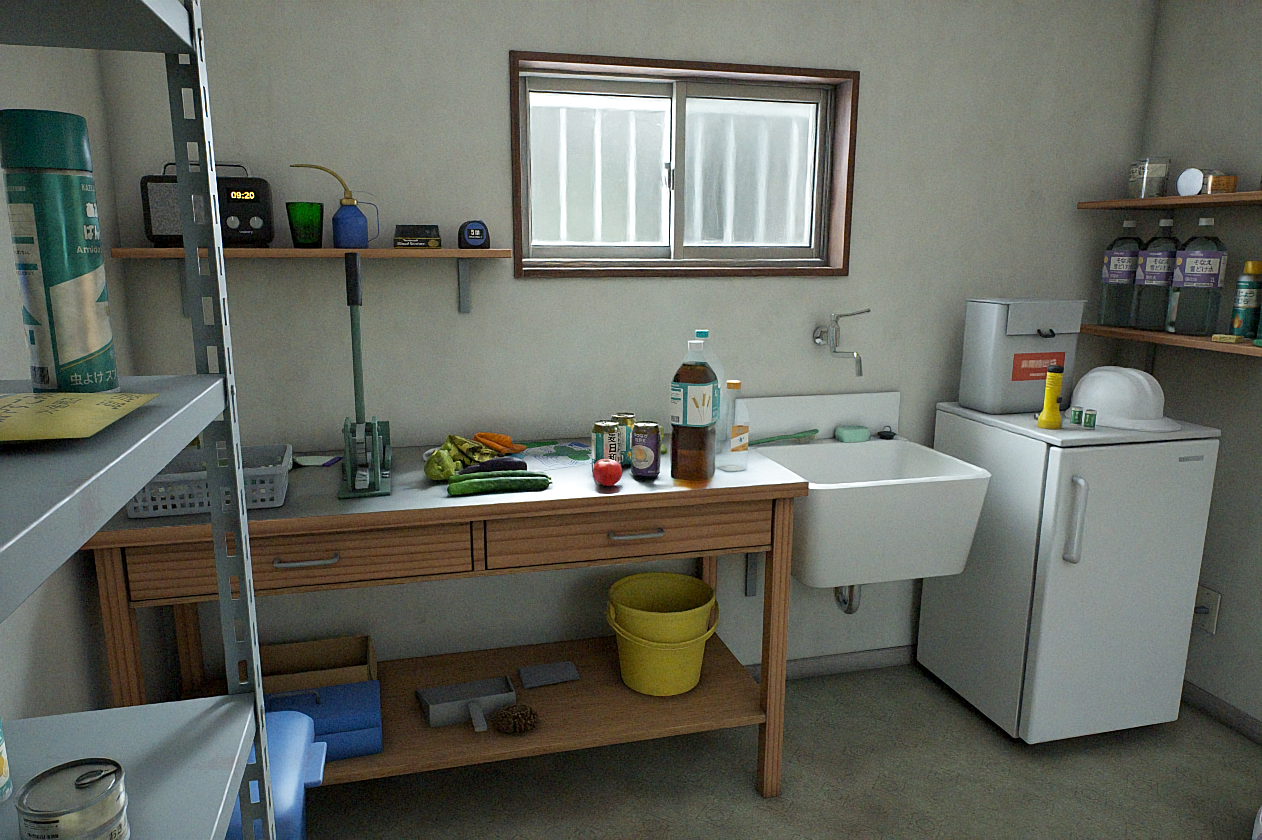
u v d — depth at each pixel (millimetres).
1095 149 2557
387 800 2070
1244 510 2331
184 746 858
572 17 2113
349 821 1995
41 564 418
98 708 1688
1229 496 2372
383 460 2041
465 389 2231
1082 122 2528
